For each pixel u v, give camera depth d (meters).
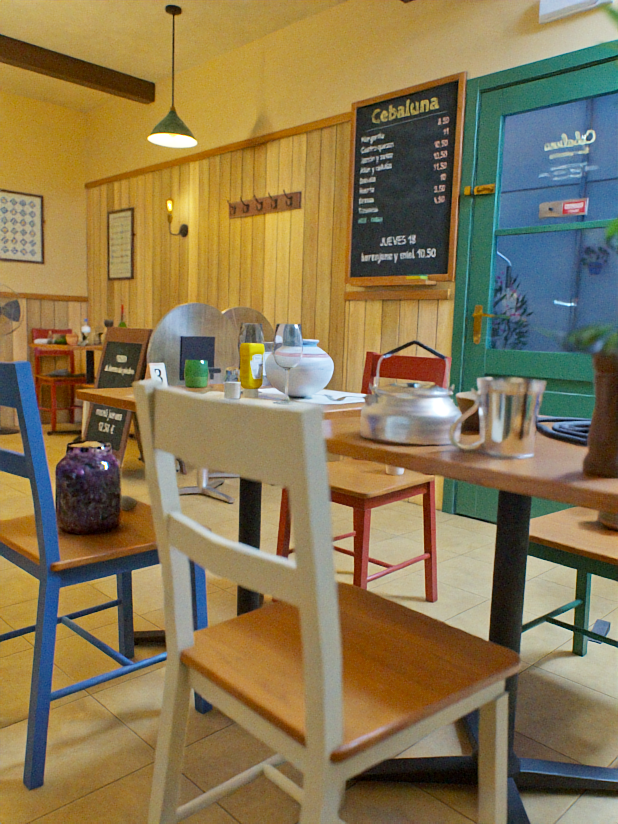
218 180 4.721
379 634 1.069
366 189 3.767
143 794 1.350
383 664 0.974
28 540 1.464
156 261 5.345
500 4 3.145
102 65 4.875
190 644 1.007
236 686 0.901
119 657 1.534
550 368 3.087
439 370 2.271
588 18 2.867
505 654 1.017
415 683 0.924
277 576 0.774
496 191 3.224
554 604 2.375
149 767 1.432
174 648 0.999
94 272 6.074
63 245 5.989
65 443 5.148
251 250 4.519
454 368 3.436
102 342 5.636
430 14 3.417
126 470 4.285
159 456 0.936
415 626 1.103
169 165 5.101
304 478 0.699
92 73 4.840
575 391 3.022
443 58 3.379
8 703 1.652
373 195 3.735
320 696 0.757
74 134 5.946
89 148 5.991
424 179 3.490
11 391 1.287
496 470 0.970
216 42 4.412
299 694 0.886
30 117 5.671
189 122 4.917
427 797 1.369
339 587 1.259
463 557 2.840
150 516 1.678
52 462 4.450
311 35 4.006
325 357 1.817
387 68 3.628
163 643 1.988
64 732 1.544
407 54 3.531
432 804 1.349
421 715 0.859
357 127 3.784
